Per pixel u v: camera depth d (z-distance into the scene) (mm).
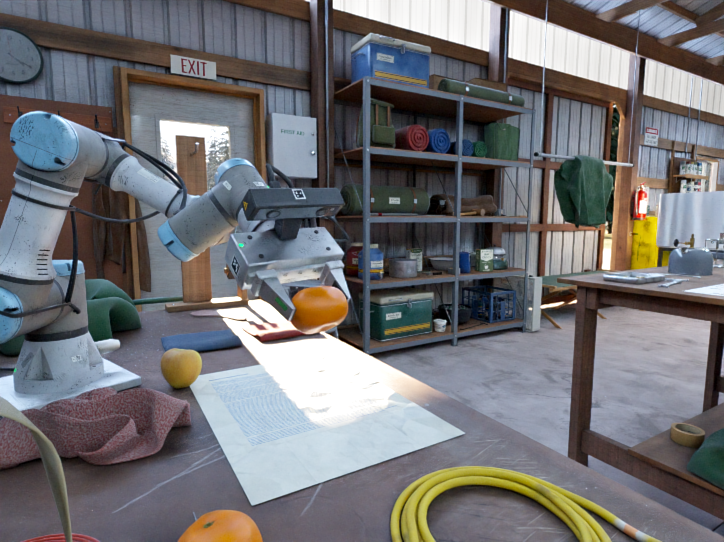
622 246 5925
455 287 3705
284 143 3284
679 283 1592
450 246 4492
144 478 496
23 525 420
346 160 3728
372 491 472
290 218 528
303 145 3363
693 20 5576
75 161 587
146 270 2944
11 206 581
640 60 5604
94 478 496
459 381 2947
